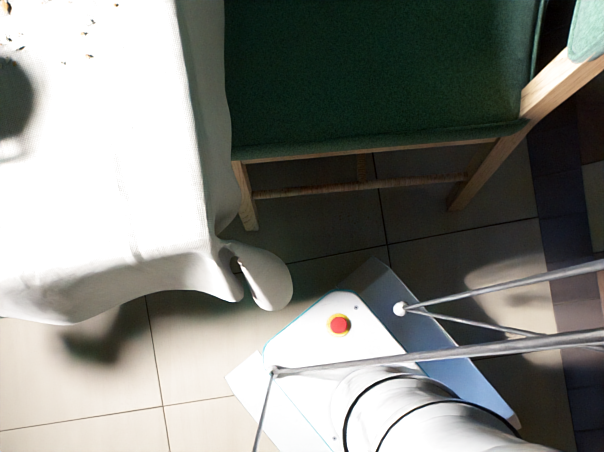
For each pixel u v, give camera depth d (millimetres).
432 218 1137
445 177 934
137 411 1239
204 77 508
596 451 1102
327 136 700
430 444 382
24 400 1277
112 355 1244
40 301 560
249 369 1085
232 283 573
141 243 452
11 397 1282
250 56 700
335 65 685
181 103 445
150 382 1233
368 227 1157
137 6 448
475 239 1126
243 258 508
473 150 1123
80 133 459
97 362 1250
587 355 1100
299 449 1053
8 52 466
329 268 1169
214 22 608
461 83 664
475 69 661
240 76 701
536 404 1116
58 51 460
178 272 565
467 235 1128
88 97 457
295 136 703
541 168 1105
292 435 1055
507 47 658
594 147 1091
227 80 705
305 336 940
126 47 451
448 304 1136
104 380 1249
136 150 452
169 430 1229
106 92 455
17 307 570
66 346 1260
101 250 458
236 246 487
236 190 615
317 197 1171
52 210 464
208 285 606
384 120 682
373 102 679
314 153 727
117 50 452
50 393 1268
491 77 660
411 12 671
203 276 573
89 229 460
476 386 1004
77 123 459
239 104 704
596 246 1093
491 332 1125
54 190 463
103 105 456
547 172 1103
